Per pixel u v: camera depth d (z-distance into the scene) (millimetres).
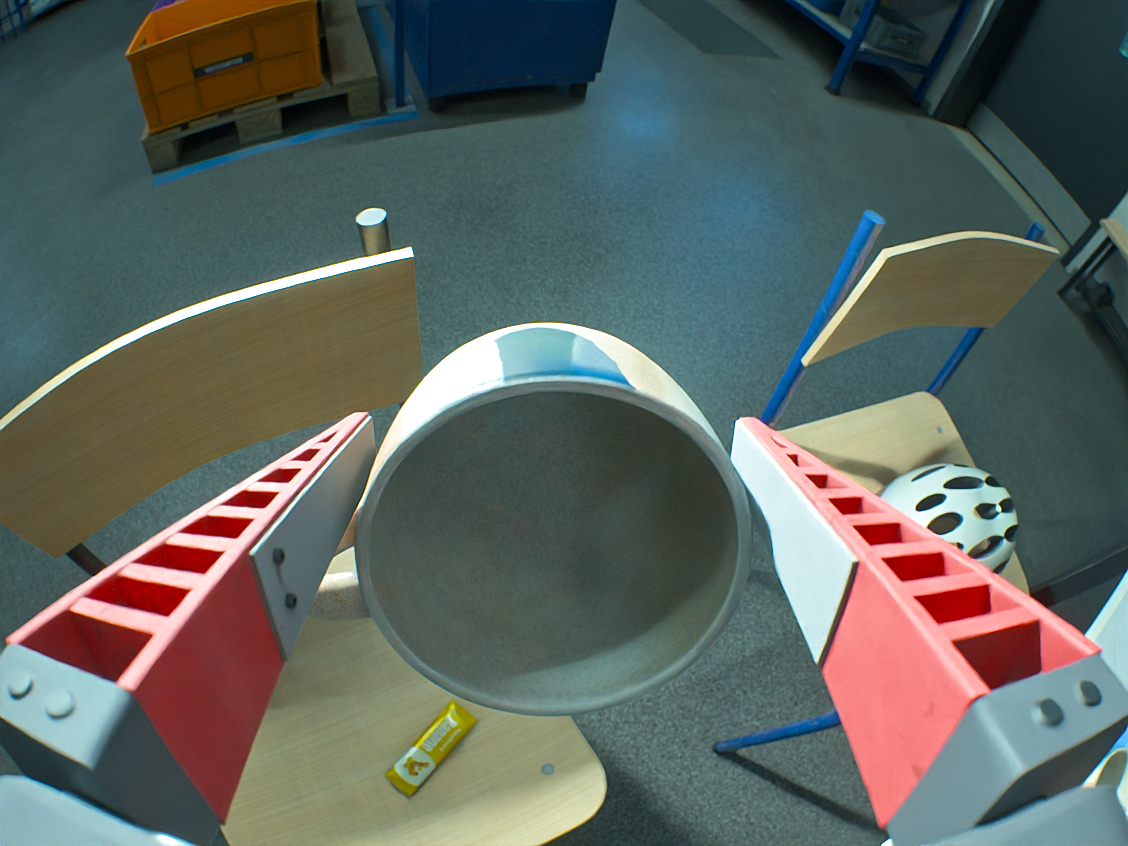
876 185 1934
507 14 1450
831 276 1596
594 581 191
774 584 1114
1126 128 1568
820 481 110
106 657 58
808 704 998
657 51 2177
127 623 56
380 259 352
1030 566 1221
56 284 1190
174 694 53
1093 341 1824
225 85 1336
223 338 342
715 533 151
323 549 106
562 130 1739
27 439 273
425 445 184
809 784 915
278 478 106
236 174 1468
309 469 105
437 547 181
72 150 1482
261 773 451
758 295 1498
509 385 110
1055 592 696
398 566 150
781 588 1112
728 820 871
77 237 1281
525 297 1369
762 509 121
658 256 1506
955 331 1600
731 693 995
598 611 177
